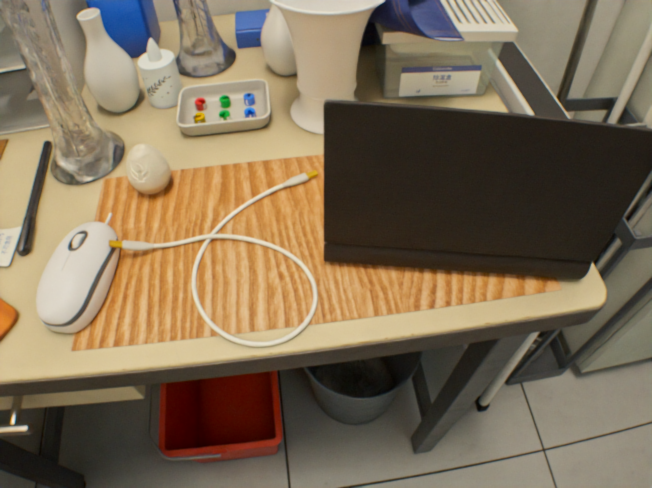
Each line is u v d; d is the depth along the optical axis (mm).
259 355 382
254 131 544
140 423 1073
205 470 1013
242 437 1055
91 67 509
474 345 595
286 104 574
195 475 1006
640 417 1071
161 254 439
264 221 463
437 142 317
